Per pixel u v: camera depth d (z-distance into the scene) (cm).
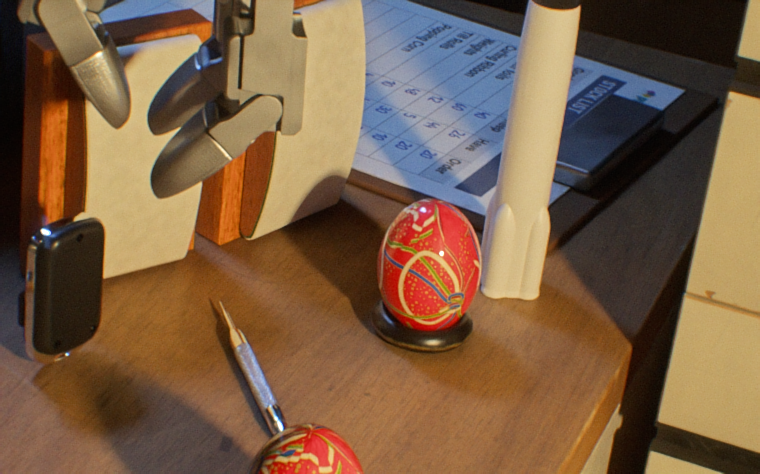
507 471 77.8
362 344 84.8
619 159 101.3
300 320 85.9
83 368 80.7
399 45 112.0
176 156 68.9
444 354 84.9
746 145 78.7
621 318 89.2
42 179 83.1
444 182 97.8
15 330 82.6
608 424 87.1
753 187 79.3
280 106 68.1
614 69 112.5
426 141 101.6
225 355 82.8
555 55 84.0
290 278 89.0
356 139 92.4
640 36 226.7
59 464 74.9
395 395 81.6
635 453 98.4
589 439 82.9
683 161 104.2
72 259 77.9
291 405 80.1
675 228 97.5
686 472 85.9
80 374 80.3
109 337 83.0
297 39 67.2
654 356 95.1
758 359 82.4
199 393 80.1
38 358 79.7
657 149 104.3
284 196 90.3
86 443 76.3
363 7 116.3
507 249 88.3
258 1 66.5
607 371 85.2
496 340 86.3
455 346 84.6
